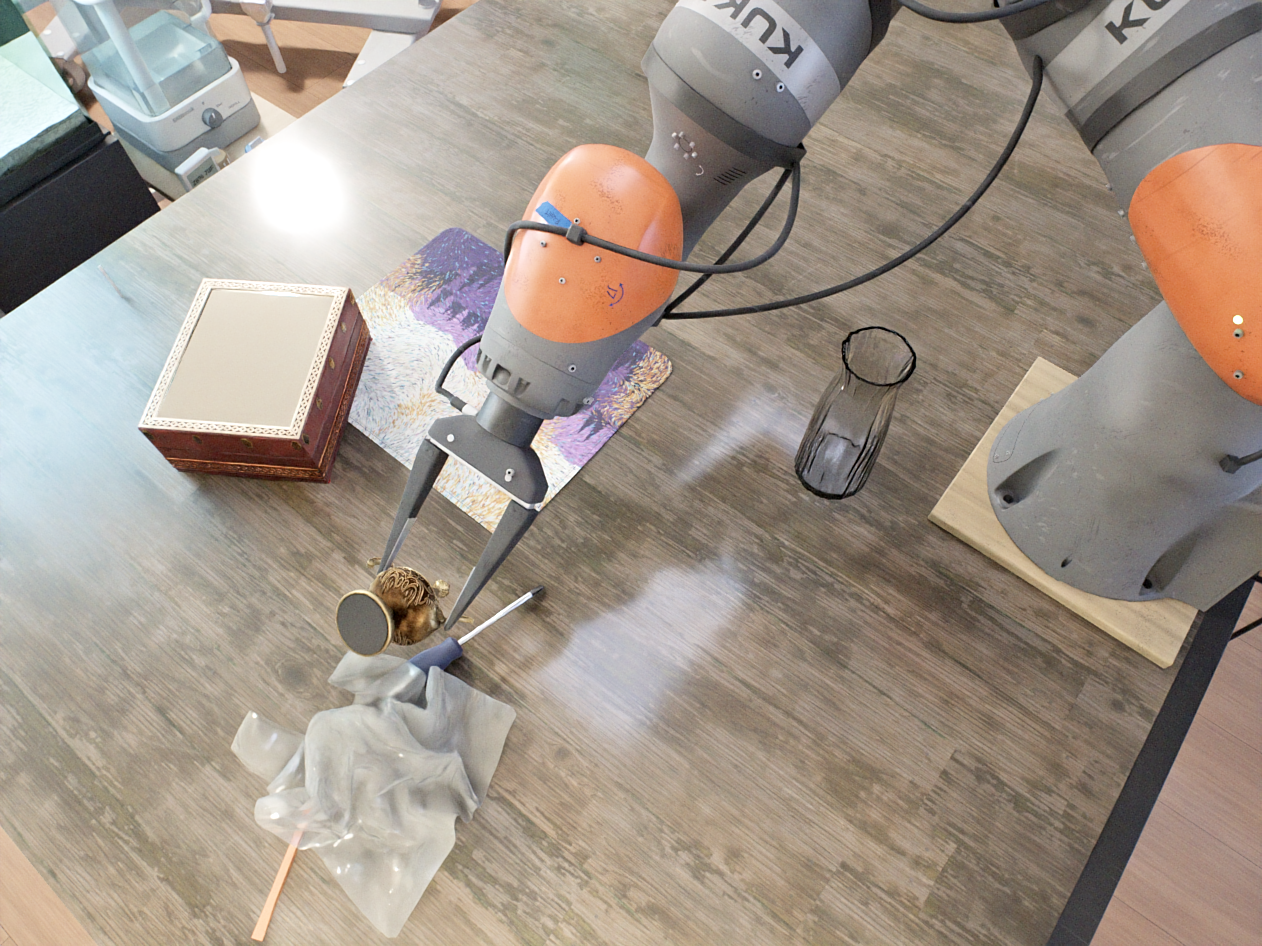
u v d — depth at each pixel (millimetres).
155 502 899
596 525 890
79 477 914
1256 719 1509
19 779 757
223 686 802
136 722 784
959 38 1316
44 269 1165
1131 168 574
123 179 1187
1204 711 1516
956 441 945
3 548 871
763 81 578
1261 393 559
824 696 803
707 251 1085
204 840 735
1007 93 1250
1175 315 587
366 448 935
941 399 973
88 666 810
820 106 614
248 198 1127
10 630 827
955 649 826
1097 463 759
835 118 1217
